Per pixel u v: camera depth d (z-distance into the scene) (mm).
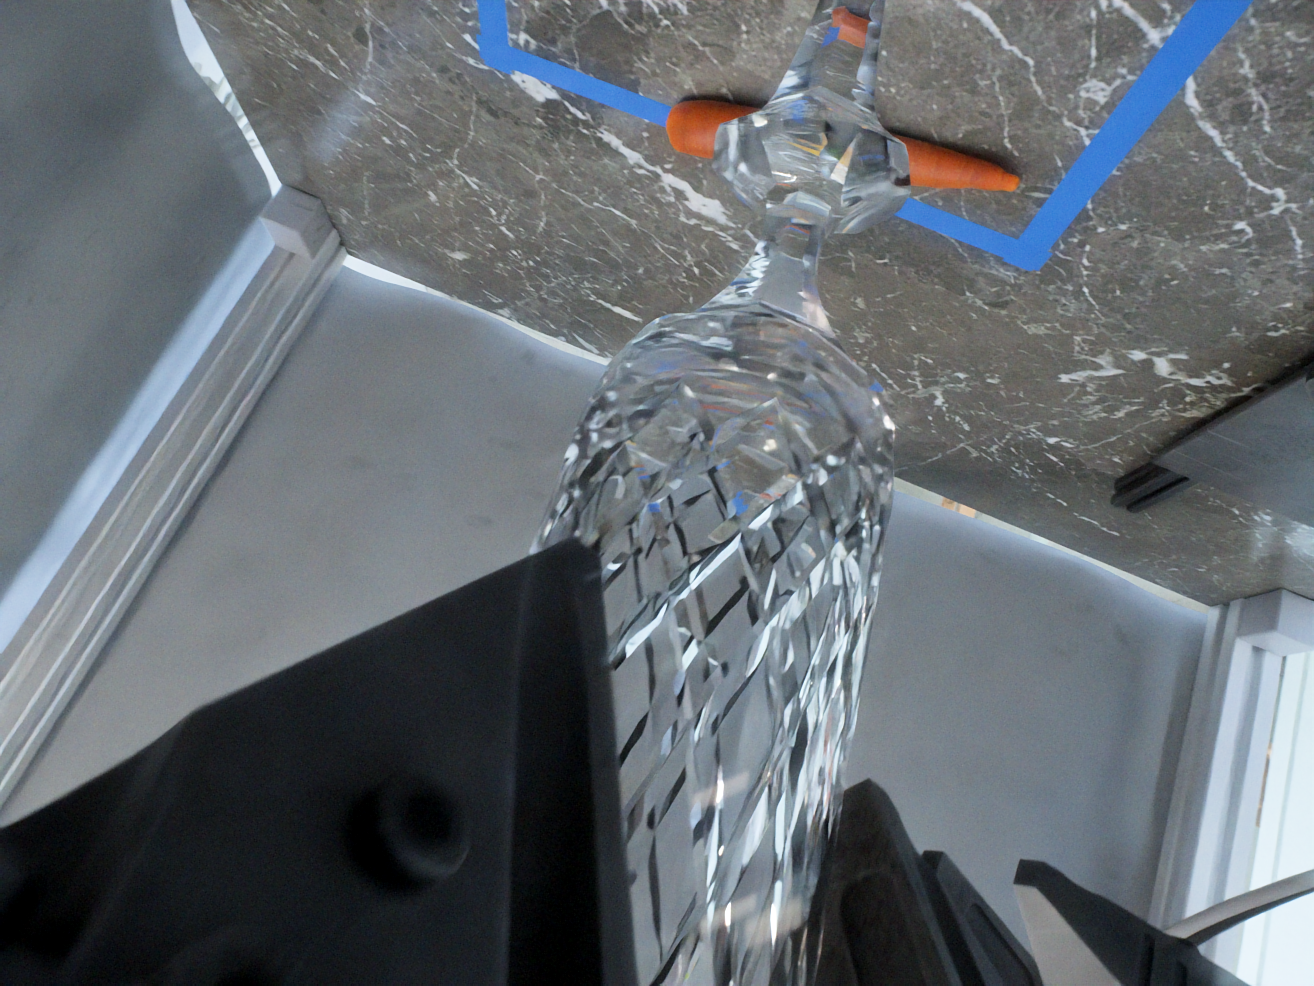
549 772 66
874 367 604
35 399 559
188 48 666
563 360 773
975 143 401
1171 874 644
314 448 730
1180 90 340
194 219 636
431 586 702
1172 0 311
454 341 759
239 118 1338
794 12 376
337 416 739
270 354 720
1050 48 345
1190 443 495
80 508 655
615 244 593
